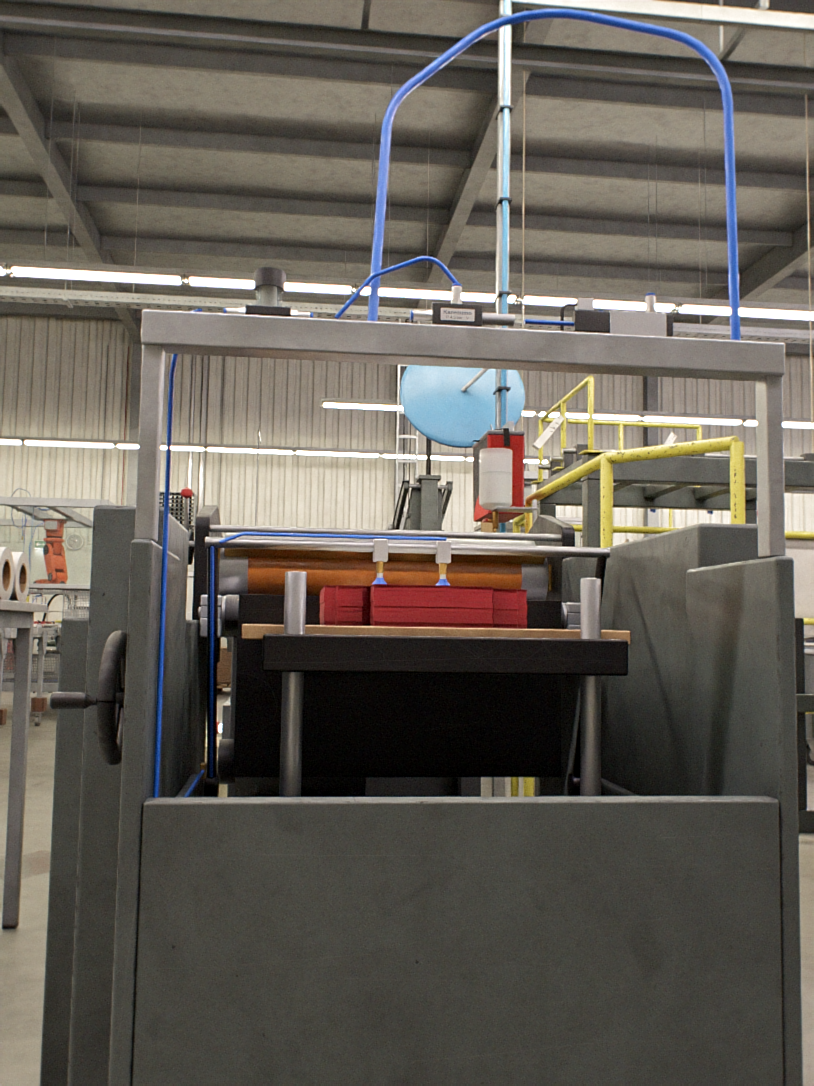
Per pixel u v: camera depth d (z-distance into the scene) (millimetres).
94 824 1322
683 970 1116
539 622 1876
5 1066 2015
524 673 1306
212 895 1063
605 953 1107
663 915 1118
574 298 9386
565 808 1116
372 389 19562
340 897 1078
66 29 5017
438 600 1452
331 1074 1062
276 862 1074
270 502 19134
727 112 1240
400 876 1088
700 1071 1108
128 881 1054
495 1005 1088
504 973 1092
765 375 1212
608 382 20148
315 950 1071
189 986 1052
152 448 1115
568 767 2097
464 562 2210
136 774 1064
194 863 1064
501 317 1185
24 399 18739
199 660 1954
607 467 3364
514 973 1093
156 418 1119
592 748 1334
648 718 1639
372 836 1088
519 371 19909
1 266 8795
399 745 1826
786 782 1148
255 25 5133
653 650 1625
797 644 4650
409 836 1093
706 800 1137
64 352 18887
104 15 5045
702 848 1130
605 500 3356
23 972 2563
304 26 5148
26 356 18807
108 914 1314
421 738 1832
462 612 1454
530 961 1097
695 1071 1108
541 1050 1090
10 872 2939
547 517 2367
